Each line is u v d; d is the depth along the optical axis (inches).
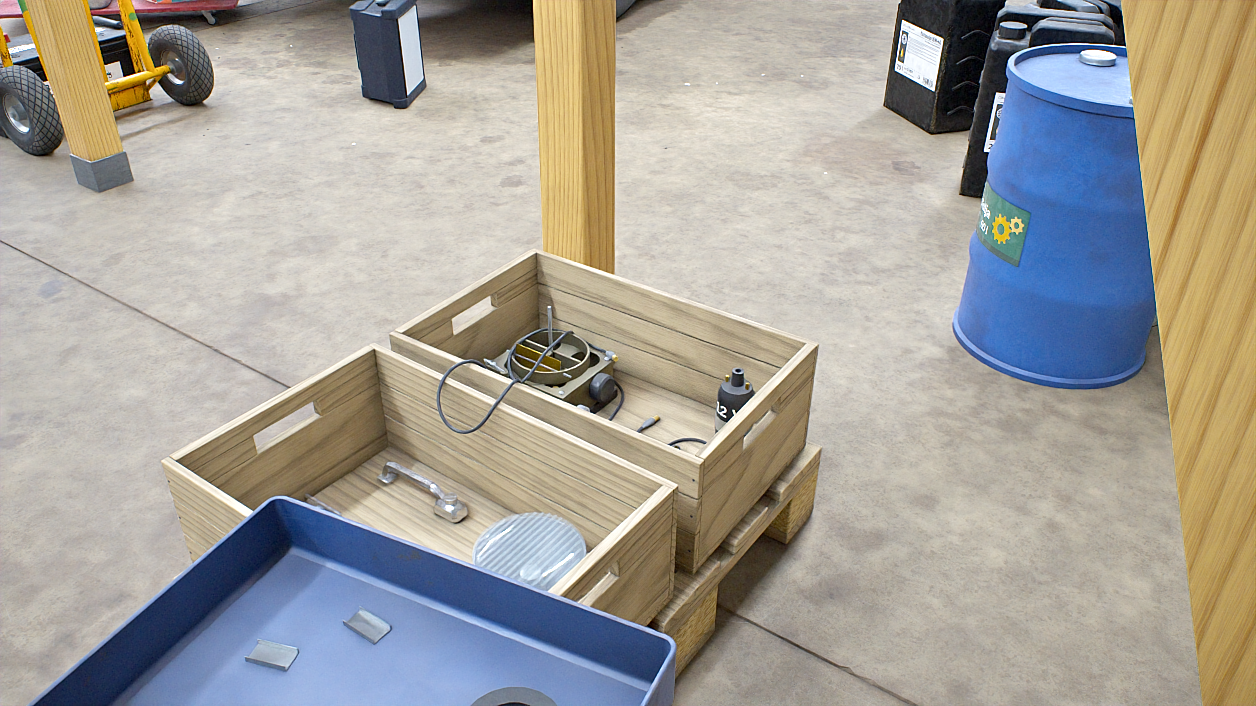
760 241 102.91
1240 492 25.09
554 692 23.89
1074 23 101.87
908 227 106.05
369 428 61.93
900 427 76.51
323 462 59.65
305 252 99.83
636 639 23.47
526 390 56.51
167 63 132.68
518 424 54.76
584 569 44.80
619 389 69.61
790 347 61.88
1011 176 76.71
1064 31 100.65
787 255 100.34
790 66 153.20
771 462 60.55
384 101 137.88
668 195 112.35
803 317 90.17
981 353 84.18
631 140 126.45
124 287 93.52
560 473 54.43
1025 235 77.17
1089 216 73.53
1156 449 74.55
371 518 58.35
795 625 59.90
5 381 80.45
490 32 167.38
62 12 102.25
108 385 80.13
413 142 125.12
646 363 69.51
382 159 120.36
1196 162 22.40
